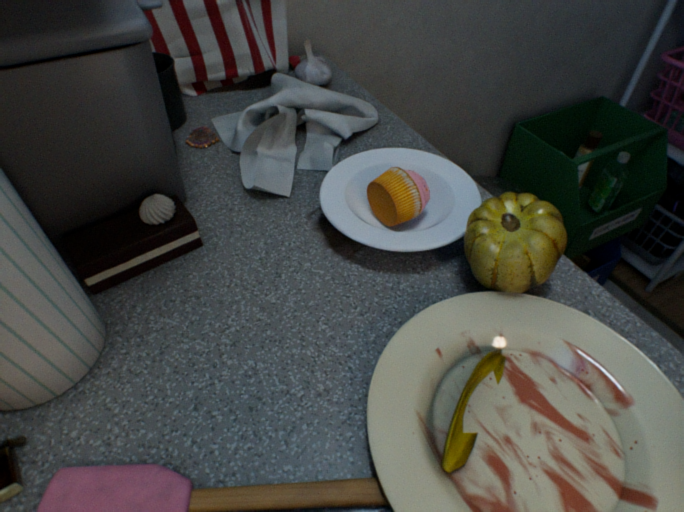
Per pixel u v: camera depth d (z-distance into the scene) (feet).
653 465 1.048
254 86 2.508
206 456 1.120
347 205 1.606
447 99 3.692
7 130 1.267
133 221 1.526
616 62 4.447
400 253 1.607
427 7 3.047
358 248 1.625
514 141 4.265
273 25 2.459
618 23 4.081
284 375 1.274
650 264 5.373
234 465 1.105
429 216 1.678
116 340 1.356
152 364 1.299
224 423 1.178
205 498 1.021
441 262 1.576
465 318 1.326
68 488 1.037
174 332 1.375
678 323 4.991
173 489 1.028
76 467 1.075
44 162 1.376
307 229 1.695
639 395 1.160
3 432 1.163
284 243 1.643
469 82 3.684
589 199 4.733
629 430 1.125
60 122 1.319
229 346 1.341
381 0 2.858
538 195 4.228
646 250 5.434
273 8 2.401
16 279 0.994
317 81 2.422
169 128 1.561
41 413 1.198
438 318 1.321
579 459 1.094
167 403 1.217
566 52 4.004
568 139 4.759
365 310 1.432
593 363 1.233
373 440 1.069
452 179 1.705
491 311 1.342
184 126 2.213
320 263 1.574
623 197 4.719
